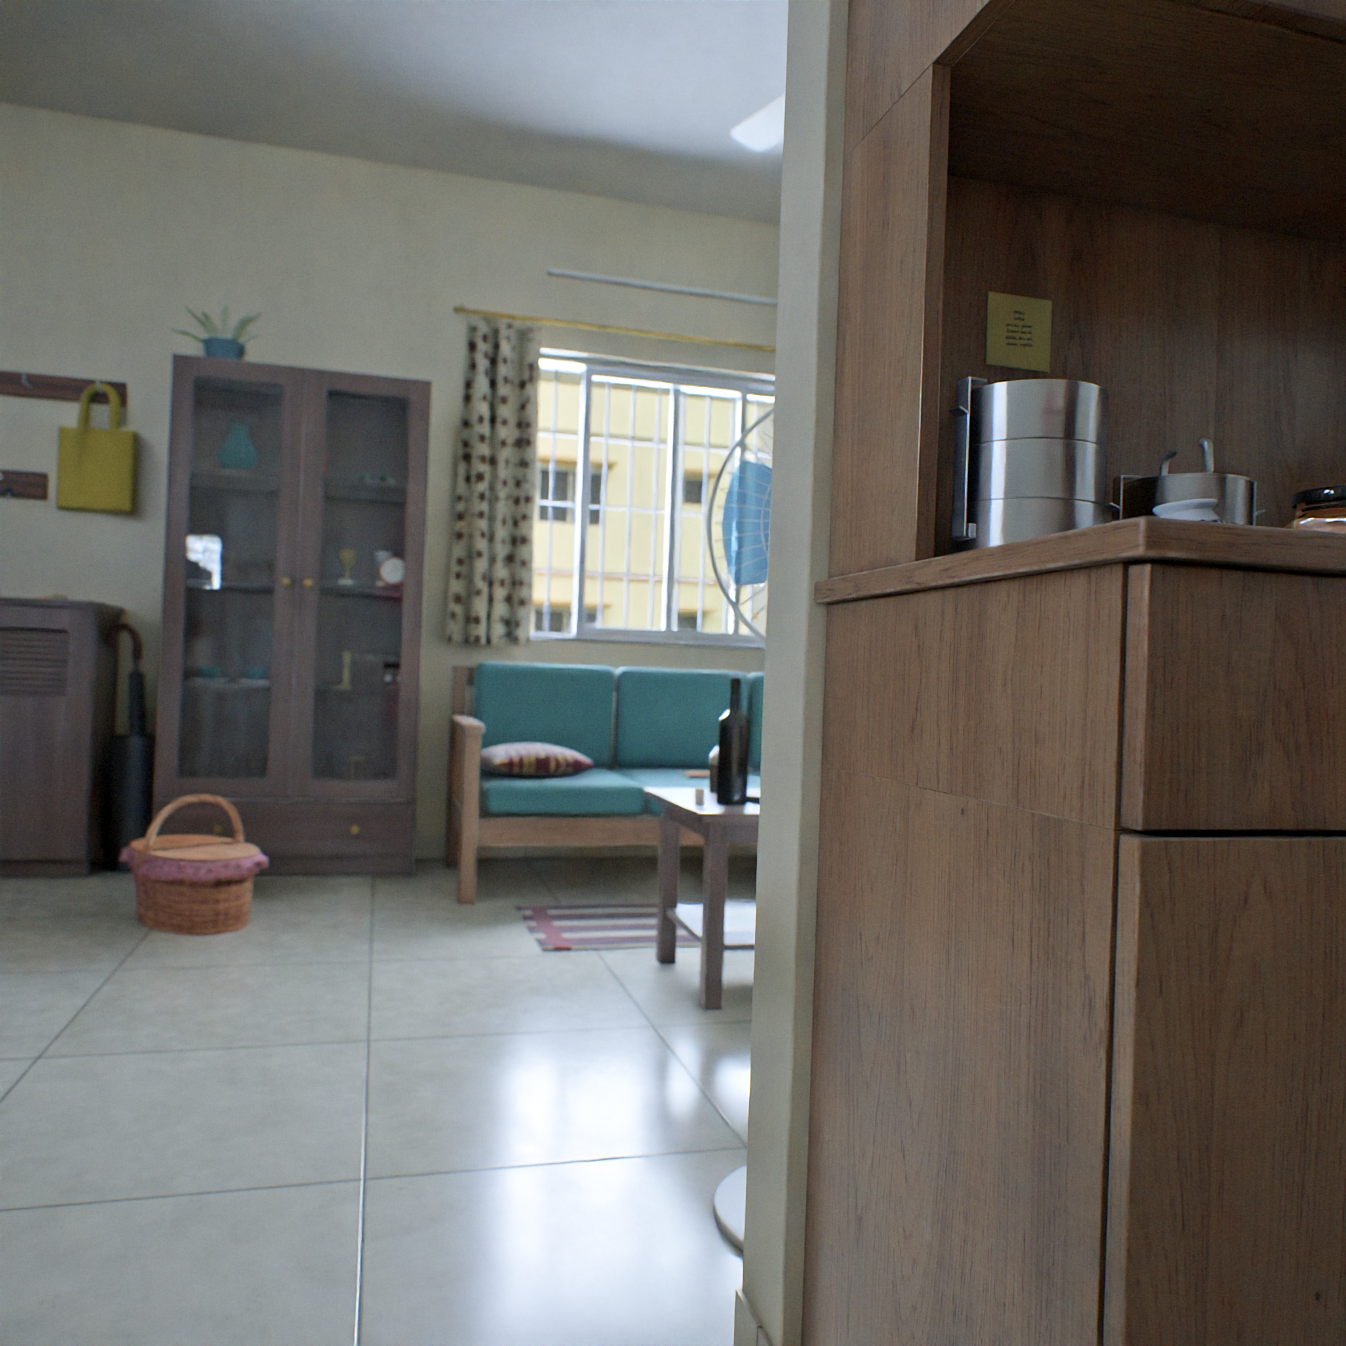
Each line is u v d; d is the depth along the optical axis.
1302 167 1.026
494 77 3.546
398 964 2.698
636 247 4.441
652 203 4.443
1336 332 1.197
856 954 0.950
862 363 0.985
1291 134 0.967
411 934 3.008
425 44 3.373
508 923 3.184
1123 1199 0.609
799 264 1.095
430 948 2.865
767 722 1.134
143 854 2.965
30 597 3.850
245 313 4.041
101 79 3.647
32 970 2.531
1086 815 0.651
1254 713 0.629
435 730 4.227
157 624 3.961
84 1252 1.339
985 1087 0.745
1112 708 0.631
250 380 3.687
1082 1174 0.641
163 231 3.966
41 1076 1.895
